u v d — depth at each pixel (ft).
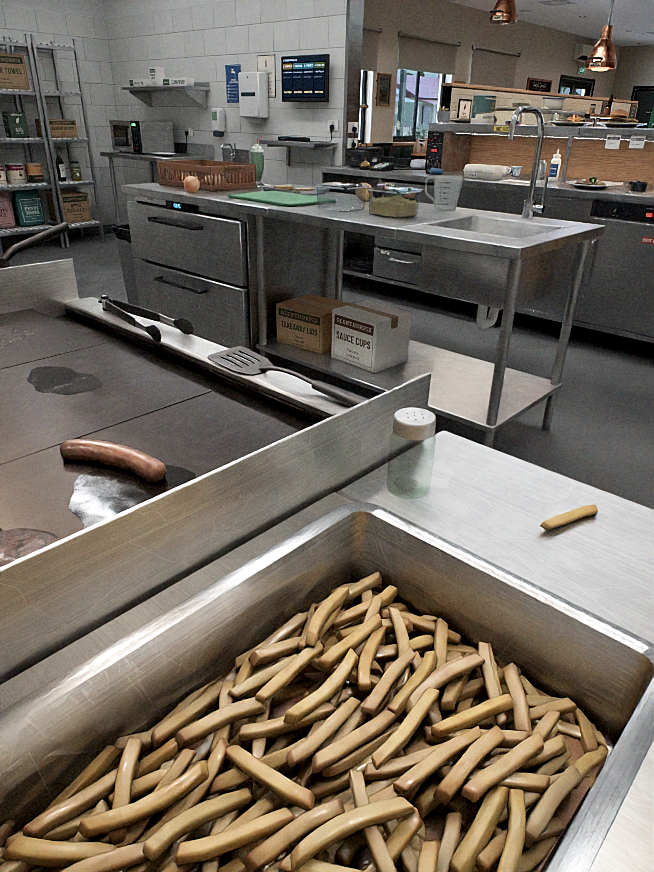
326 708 1.544
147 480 2.182
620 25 39.767
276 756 1.436
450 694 1.612
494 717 1.585
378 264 15.223
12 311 4.009
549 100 23.887
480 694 1.696
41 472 2.238
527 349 12.520
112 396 2.849
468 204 13.211
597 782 1.218
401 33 30.984
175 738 1.476
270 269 10.077
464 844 1.282
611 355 12.310
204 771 1.374
